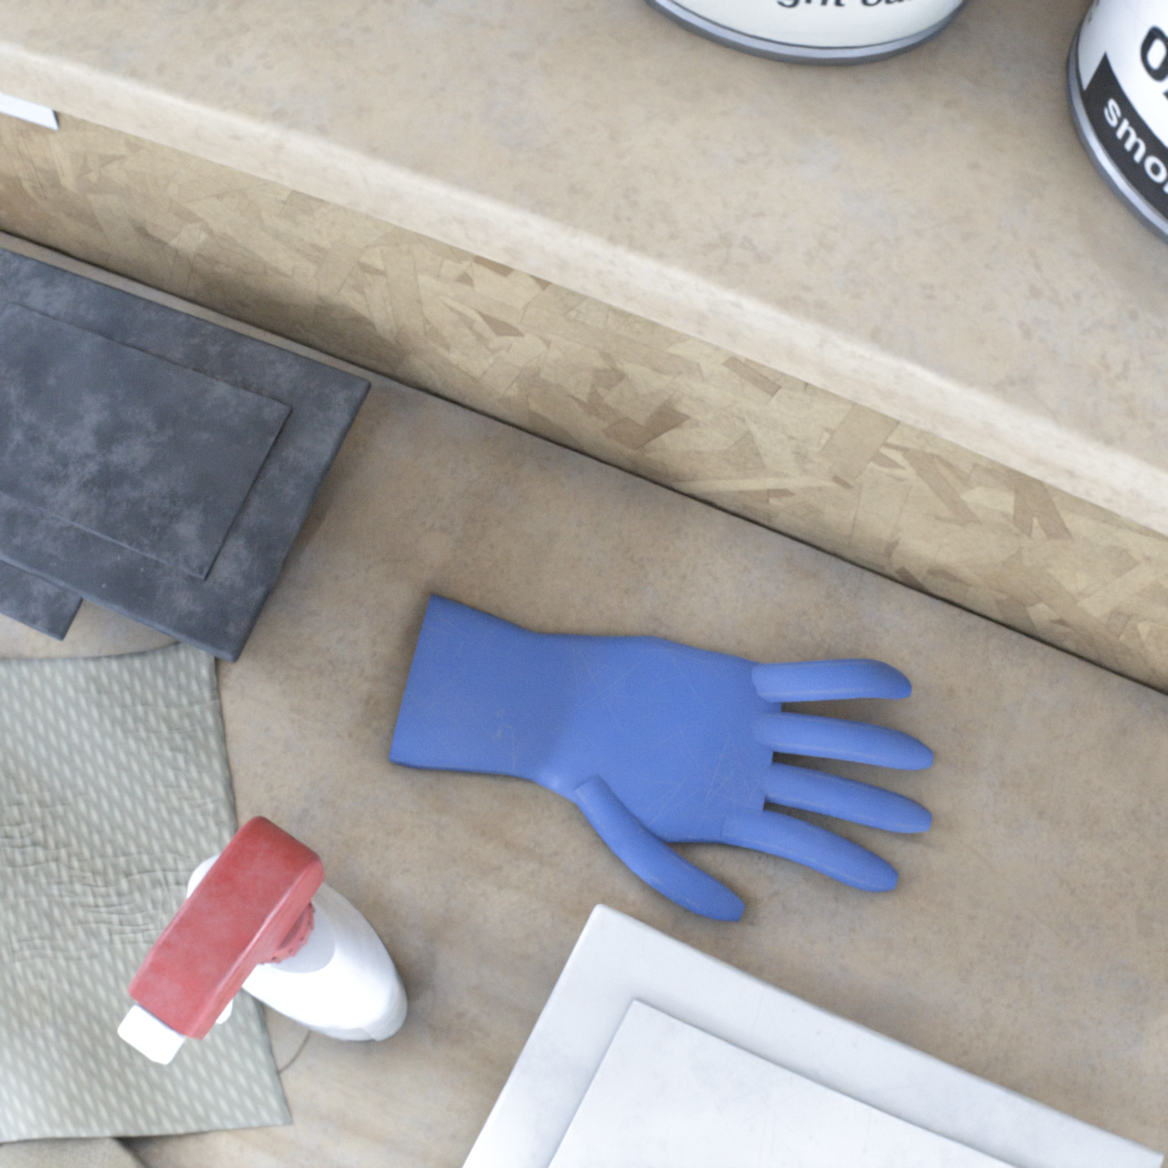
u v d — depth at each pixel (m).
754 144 0.253
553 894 0.660
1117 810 0.695
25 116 0.636
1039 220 0.253
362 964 0.495
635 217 0.245
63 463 0.644
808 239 0.247
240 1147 0.605
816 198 0.250
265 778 0.667
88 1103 0.589
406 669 0.691
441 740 0.670
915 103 0.260
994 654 0.719
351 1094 0.619
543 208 0.244
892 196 0.252
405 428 0.735
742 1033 0.540
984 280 0.247
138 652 0.681
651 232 0.244
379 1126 0.615
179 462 0.649
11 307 0.670
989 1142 0.531
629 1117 0.523
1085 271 0.250
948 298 0.245
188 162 0.629
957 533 0.667
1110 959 0.668
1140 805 0.697
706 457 0.697
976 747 0.701
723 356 0.612
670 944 0.550
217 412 0.659
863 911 0.668
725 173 0.250
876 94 0.260
